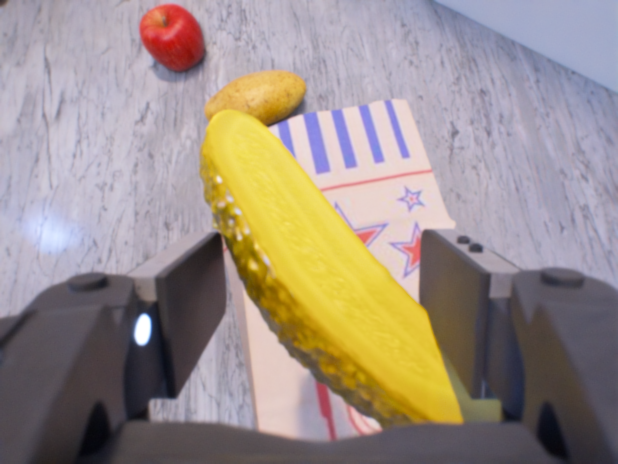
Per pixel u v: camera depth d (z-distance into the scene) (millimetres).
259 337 262
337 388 76
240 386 347
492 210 377
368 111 323
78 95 459
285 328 78
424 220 286
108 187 419
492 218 375
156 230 399
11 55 487
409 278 272
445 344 79
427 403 72
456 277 72
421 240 97
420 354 81
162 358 65
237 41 465
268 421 239
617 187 374
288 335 78
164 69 461
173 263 69
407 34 448
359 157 307
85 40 484
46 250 402
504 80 420
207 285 85
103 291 53
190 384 351
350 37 453
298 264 83
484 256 69
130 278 59
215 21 477
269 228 87
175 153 425
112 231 403
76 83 465
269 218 89
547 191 379
